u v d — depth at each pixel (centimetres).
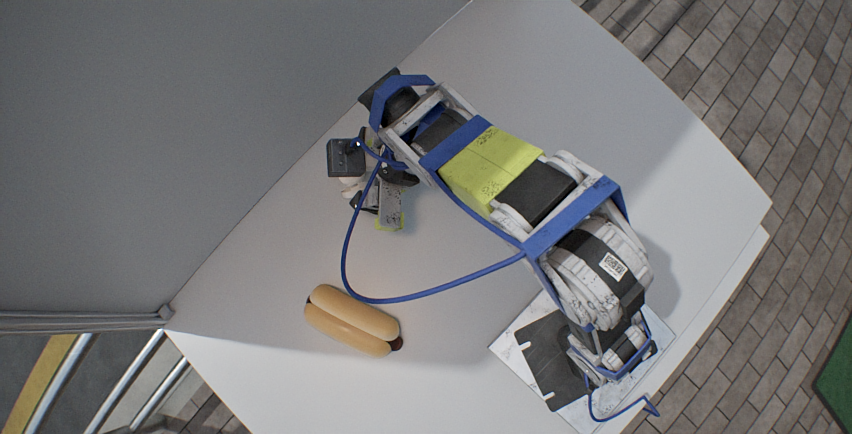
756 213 73.8
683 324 71.7
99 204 41.9
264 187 72.6
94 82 31.0
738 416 151.8
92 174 38.1
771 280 157.8
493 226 37.6
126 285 57.1
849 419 149.3
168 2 31.7
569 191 39.0
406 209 74.1
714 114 165.5
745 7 171.9
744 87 167.0
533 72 76.7
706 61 168.2
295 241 73.6
